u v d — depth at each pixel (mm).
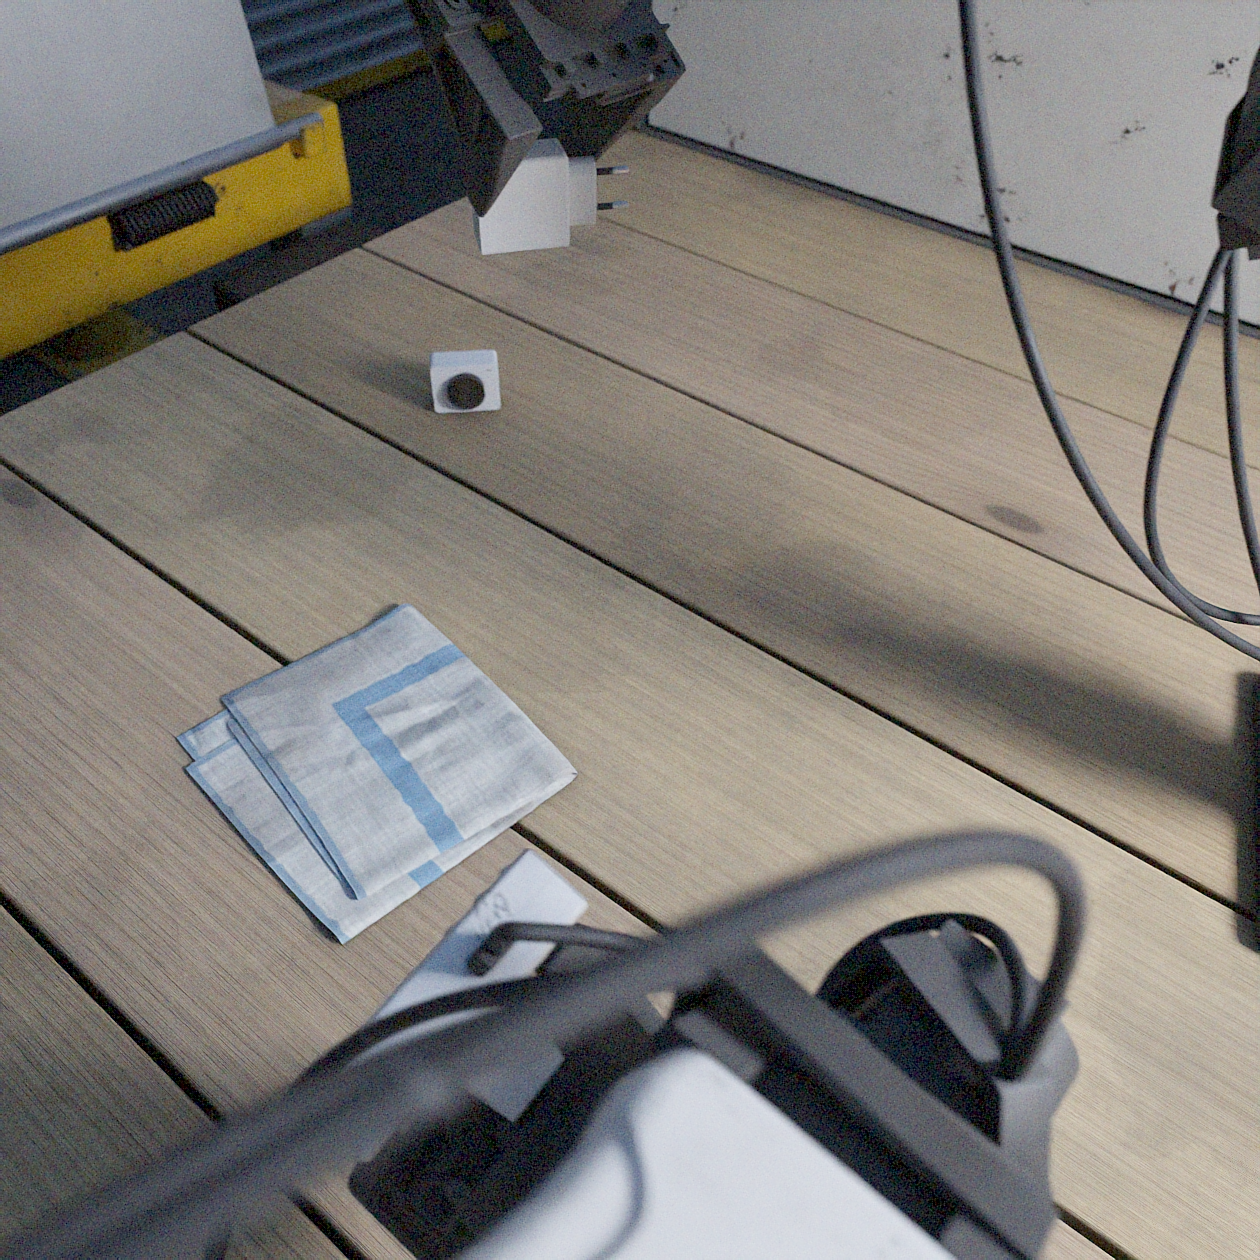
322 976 536
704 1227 155
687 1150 169
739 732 647
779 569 746
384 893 564
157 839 588
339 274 1013
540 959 318
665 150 1222
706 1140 173
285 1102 126
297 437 839
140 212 1139
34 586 721
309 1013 523
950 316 985
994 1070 254
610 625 706
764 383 902
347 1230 458
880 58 1049
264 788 610
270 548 751
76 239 1125
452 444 836
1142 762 637
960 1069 269
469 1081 86
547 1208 149
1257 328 979
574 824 600
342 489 797
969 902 572
